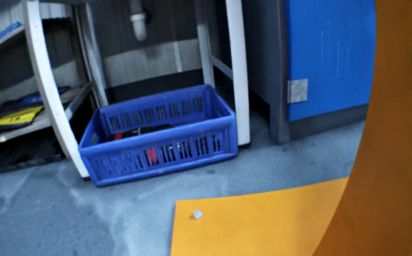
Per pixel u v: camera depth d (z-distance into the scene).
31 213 0.443
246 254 0.340
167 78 1.053
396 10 0.073
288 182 0.497
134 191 0.525
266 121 0.756
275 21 0.468
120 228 0.423
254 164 0.571
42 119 0.634
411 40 0.070
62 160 0.671
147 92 1.061
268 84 0.608
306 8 0.430
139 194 0.515
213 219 0.419
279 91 0.549
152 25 0.914
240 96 0.561
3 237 0.342
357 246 0.134
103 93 0.870
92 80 0.802
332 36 0.478
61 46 0.835
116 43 0.911
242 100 0.568
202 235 0.387
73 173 0.603
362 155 0.139
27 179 0.579
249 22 0.616
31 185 0.551
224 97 0.974
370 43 0.512
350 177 0.158
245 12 0.621
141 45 0.947
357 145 0.570
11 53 0.744
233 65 0.518
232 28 0.473
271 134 0.660
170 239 0.396
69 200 0.498
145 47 0.956
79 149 0.477
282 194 0.452
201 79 1.095
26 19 0.415
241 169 0.561
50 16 0.743
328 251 0.189
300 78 0.516
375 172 0.121
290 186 0.485
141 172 0.551
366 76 0.566
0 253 0.291
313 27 0.457
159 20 0.911
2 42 0.414
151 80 1.038
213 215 0.428
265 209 0.424
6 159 0.699
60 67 0.881
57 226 0.415
